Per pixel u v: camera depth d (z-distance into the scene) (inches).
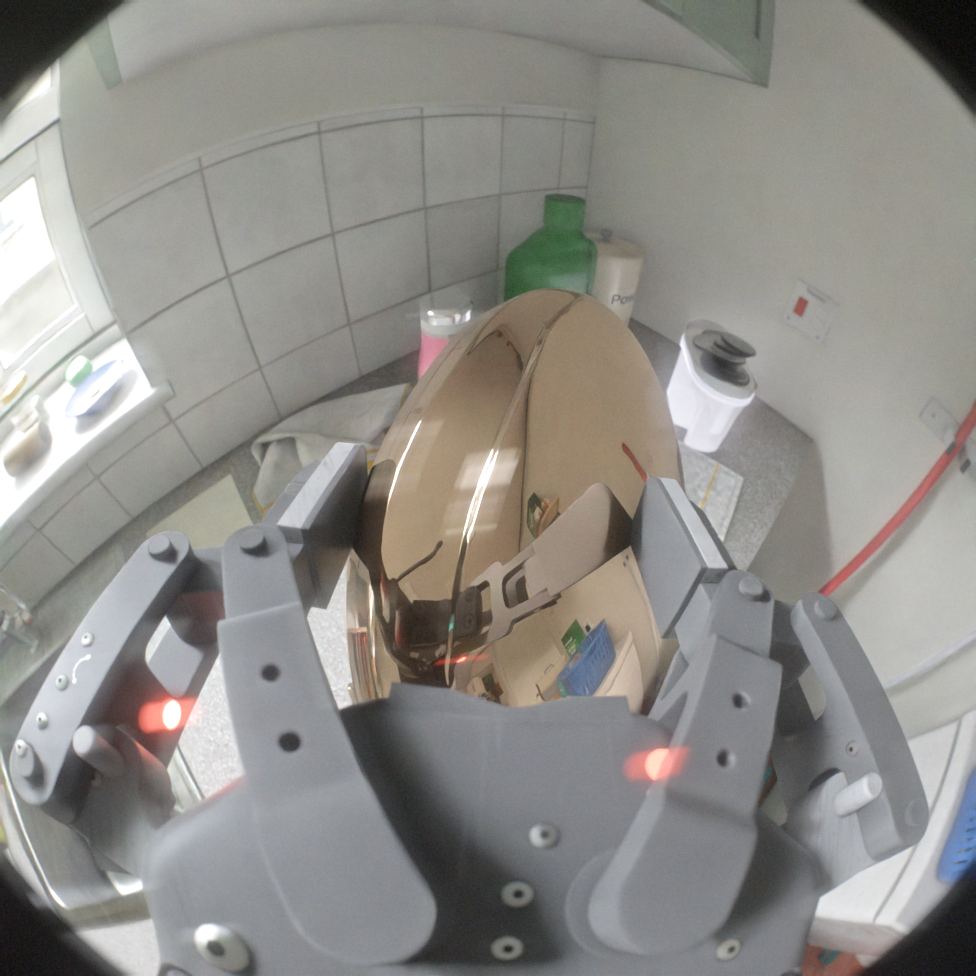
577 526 3.87
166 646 2.32
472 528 3.45
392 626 3.29
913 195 8.50
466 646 3.39
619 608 4.26
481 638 3.43
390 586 3.33
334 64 10.33
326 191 15.75
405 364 26.31
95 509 15.67
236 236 14.14
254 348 18.91
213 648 2.51
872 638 24.28
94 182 6.83
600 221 27.98
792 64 8.48
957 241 7.49
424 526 3.45
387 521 3.43
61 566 14.71
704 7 5.44
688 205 21.63
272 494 19.18
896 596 21.09
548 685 3.79
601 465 4.11
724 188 18.76
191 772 10.71
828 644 2.06
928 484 14.95
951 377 12.15
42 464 12.29
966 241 6.87
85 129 4.53
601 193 26.12
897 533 19.79
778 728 2.26
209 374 17.73
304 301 19.30
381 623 3.30
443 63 13.19
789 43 7.27
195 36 3.98
